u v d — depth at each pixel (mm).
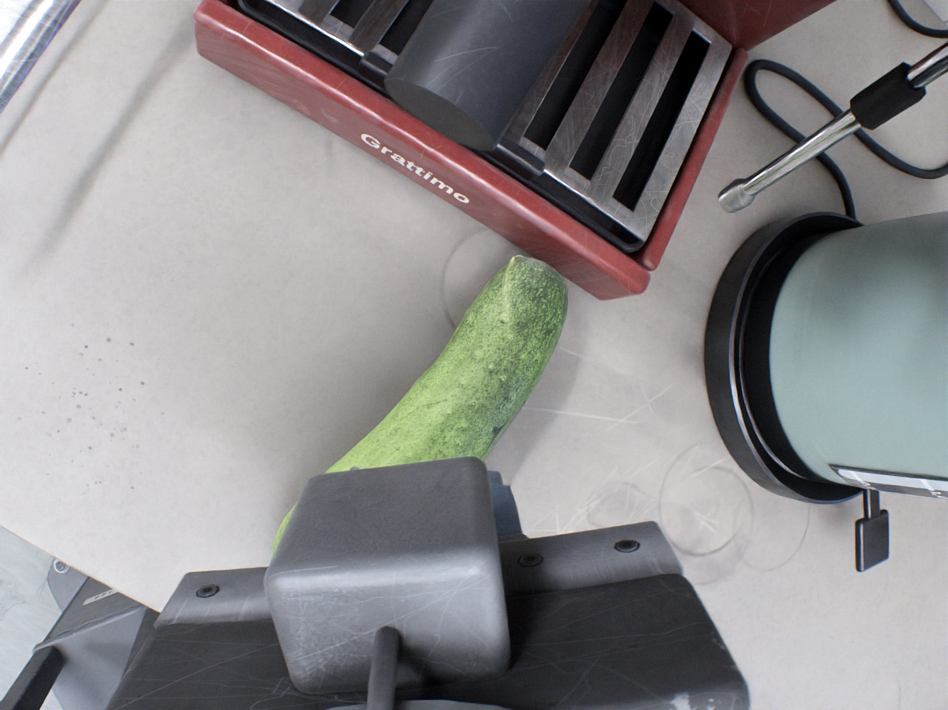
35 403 261
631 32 287
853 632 384
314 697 95
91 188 267
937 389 224
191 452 279
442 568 89
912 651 403
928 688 410
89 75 265
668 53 292
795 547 366
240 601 124
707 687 85
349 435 297
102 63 266
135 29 270
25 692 535
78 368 266
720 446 350
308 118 291
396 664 86
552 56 126
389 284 302
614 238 286
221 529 282
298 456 291
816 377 285
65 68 262
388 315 302
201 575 134
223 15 239
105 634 664
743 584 356
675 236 342
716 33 300
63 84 262
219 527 282
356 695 94
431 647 92
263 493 287
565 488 325
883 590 391
